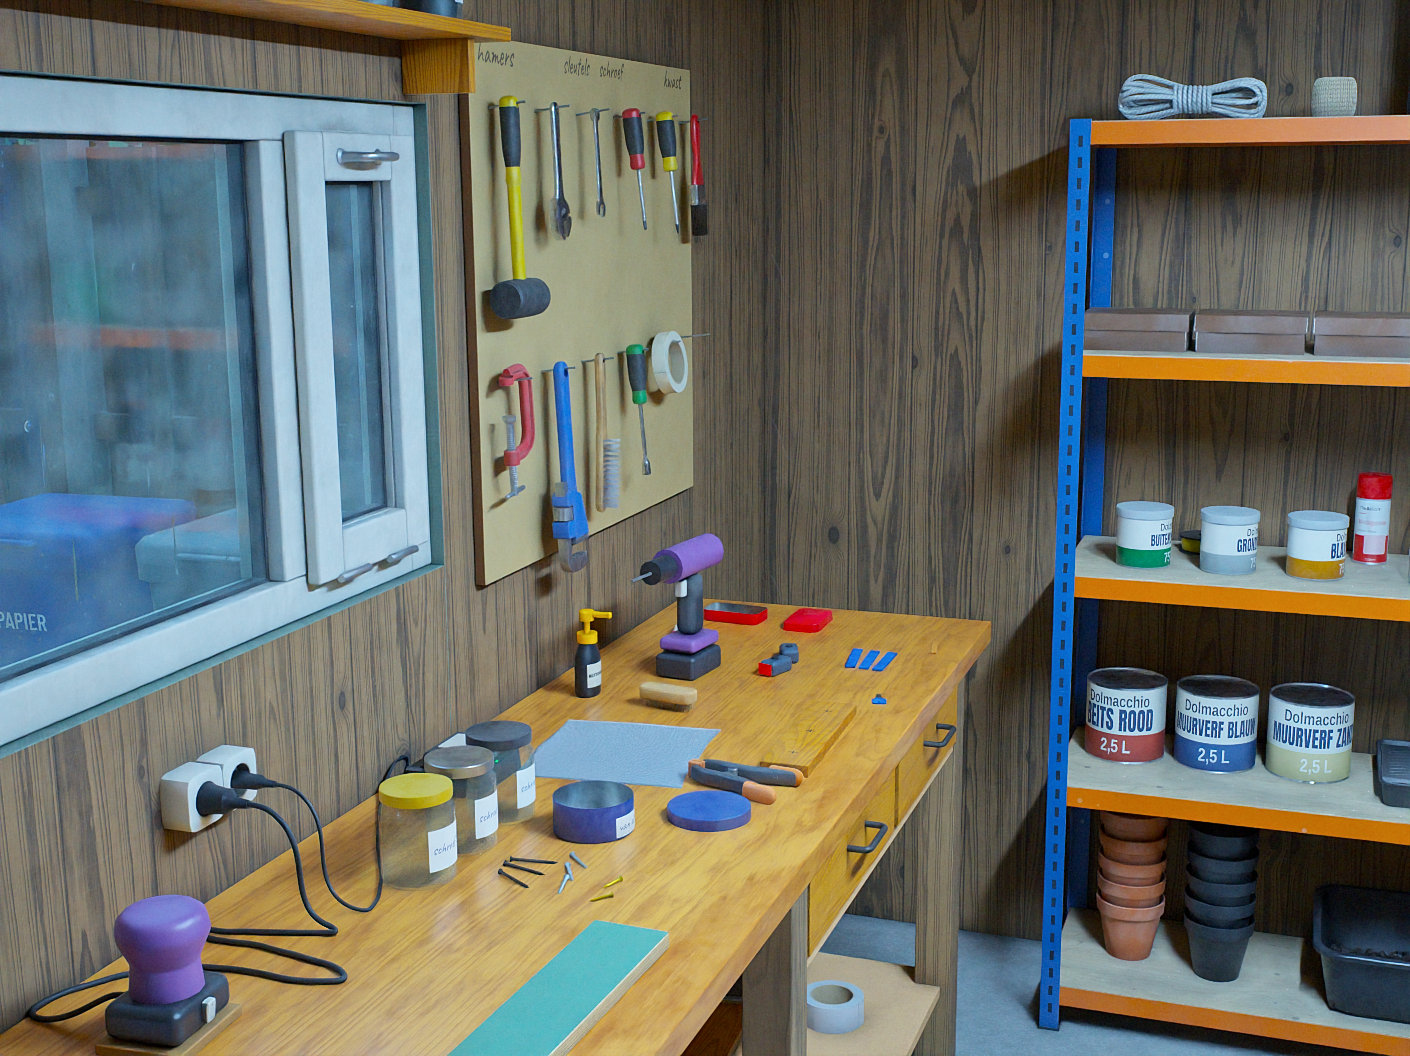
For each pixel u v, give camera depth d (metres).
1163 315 3.205
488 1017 1.659
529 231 2.633
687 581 2.841
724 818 2.179
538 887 2.010
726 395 3.604
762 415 3.844
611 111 2.900
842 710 2.614
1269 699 3.423
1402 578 3.229
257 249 2.056
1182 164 3.450
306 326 2.105
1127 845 3.476
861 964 3.362
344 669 2.238
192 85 1.874
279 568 2.133
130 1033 1.618
